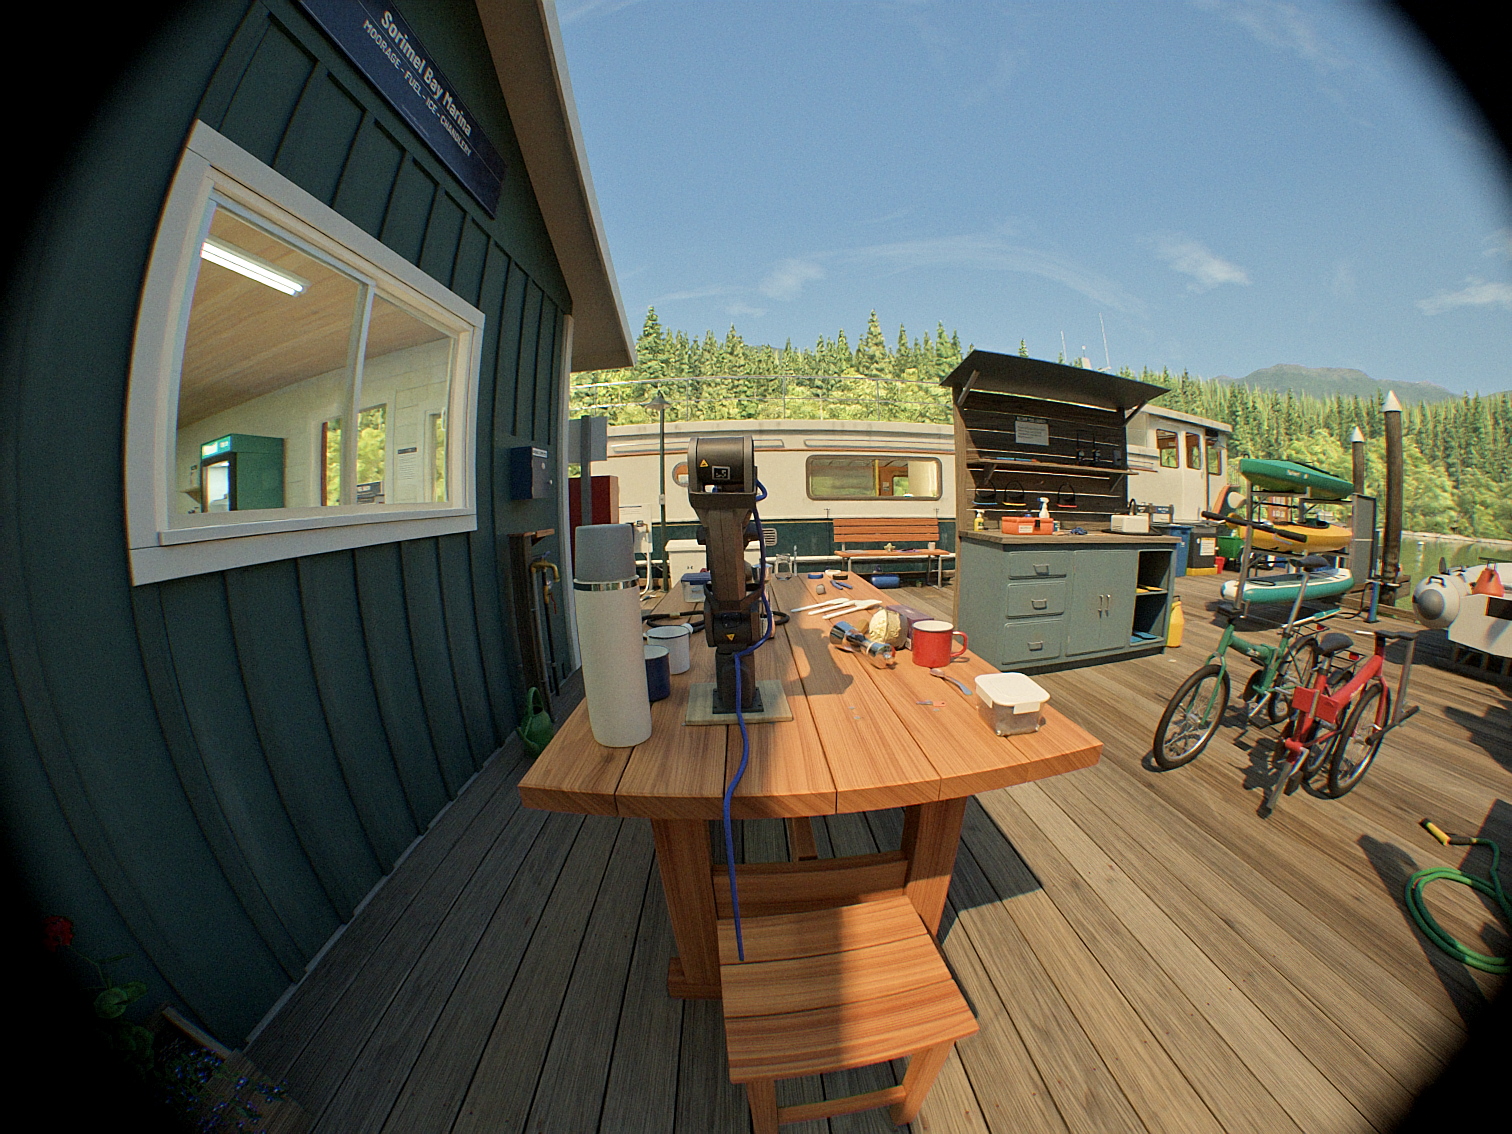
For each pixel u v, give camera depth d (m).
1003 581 2.695
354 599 1.093
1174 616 3.003
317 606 0.924
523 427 2.380
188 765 0.421
